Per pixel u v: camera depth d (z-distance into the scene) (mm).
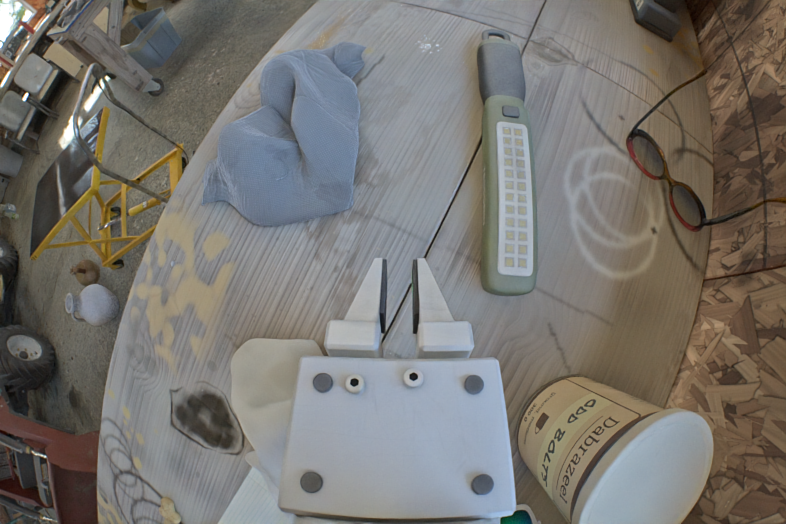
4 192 1940
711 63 243
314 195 262
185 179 301
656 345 229
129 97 1623
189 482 250
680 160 250
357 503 63
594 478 107
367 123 286
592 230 251
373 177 277
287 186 259
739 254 183
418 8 309
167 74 1591
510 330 247
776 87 110
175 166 1300
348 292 264
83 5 601
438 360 91
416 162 275
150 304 284
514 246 218
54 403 1331
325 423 78
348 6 320
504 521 210
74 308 1028
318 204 262
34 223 774
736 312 170
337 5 323
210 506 244
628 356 231
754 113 160
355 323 105
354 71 288
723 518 79
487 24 297
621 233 248
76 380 1325
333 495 64
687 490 93
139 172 1463
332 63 248
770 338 117
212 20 1643
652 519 94
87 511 939
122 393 273
